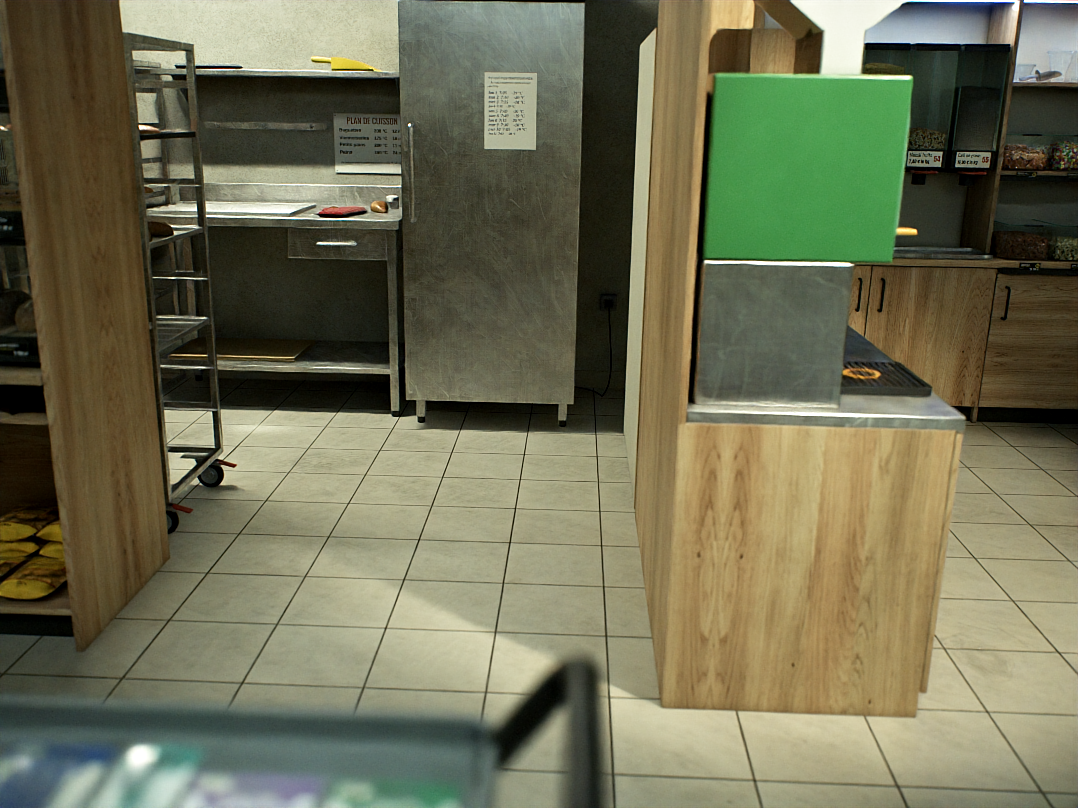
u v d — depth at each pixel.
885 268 4.539
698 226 2.262
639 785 2.144
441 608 2.893
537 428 4.555
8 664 2.569
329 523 3.475
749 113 2.082
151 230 3.369
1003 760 2.247
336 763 0.709
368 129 4.934
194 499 3.668
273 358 4.736
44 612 2.655
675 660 2.386
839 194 2.118
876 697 2.388
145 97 4.949
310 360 4.773
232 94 4.926
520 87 4.088
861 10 2.200
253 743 0.729
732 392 2.246
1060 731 2.357
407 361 4.426
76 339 2.549
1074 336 4.583
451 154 4.174
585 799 0.518
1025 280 4.525
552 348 4.381
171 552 3.229
